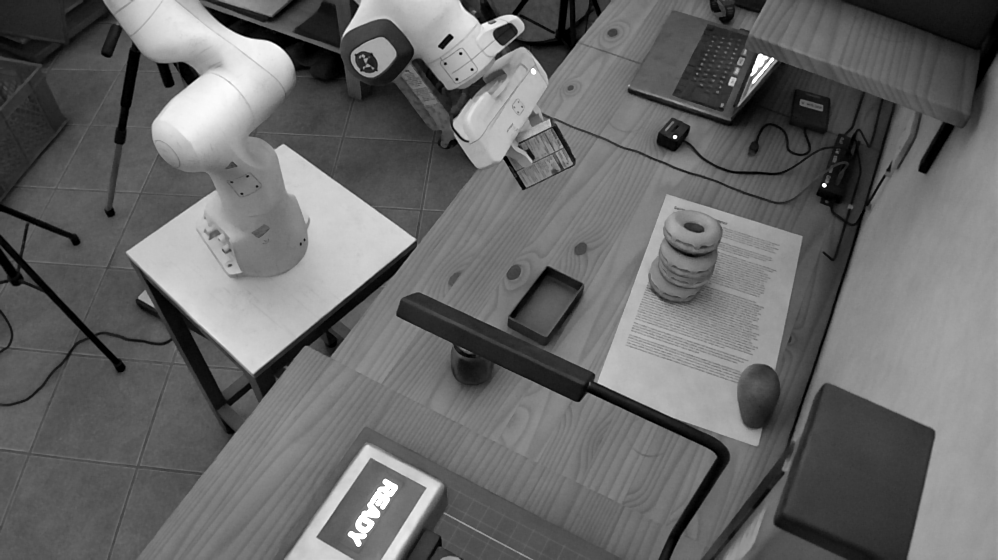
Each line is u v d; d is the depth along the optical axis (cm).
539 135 108.0
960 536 42.2
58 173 251.5
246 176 120.1
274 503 96.2
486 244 140.1
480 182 149.2
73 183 248.8
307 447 100.9
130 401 201.7
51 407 199.8
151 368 207.9
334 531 53.9
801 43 86.0
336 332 200.3
